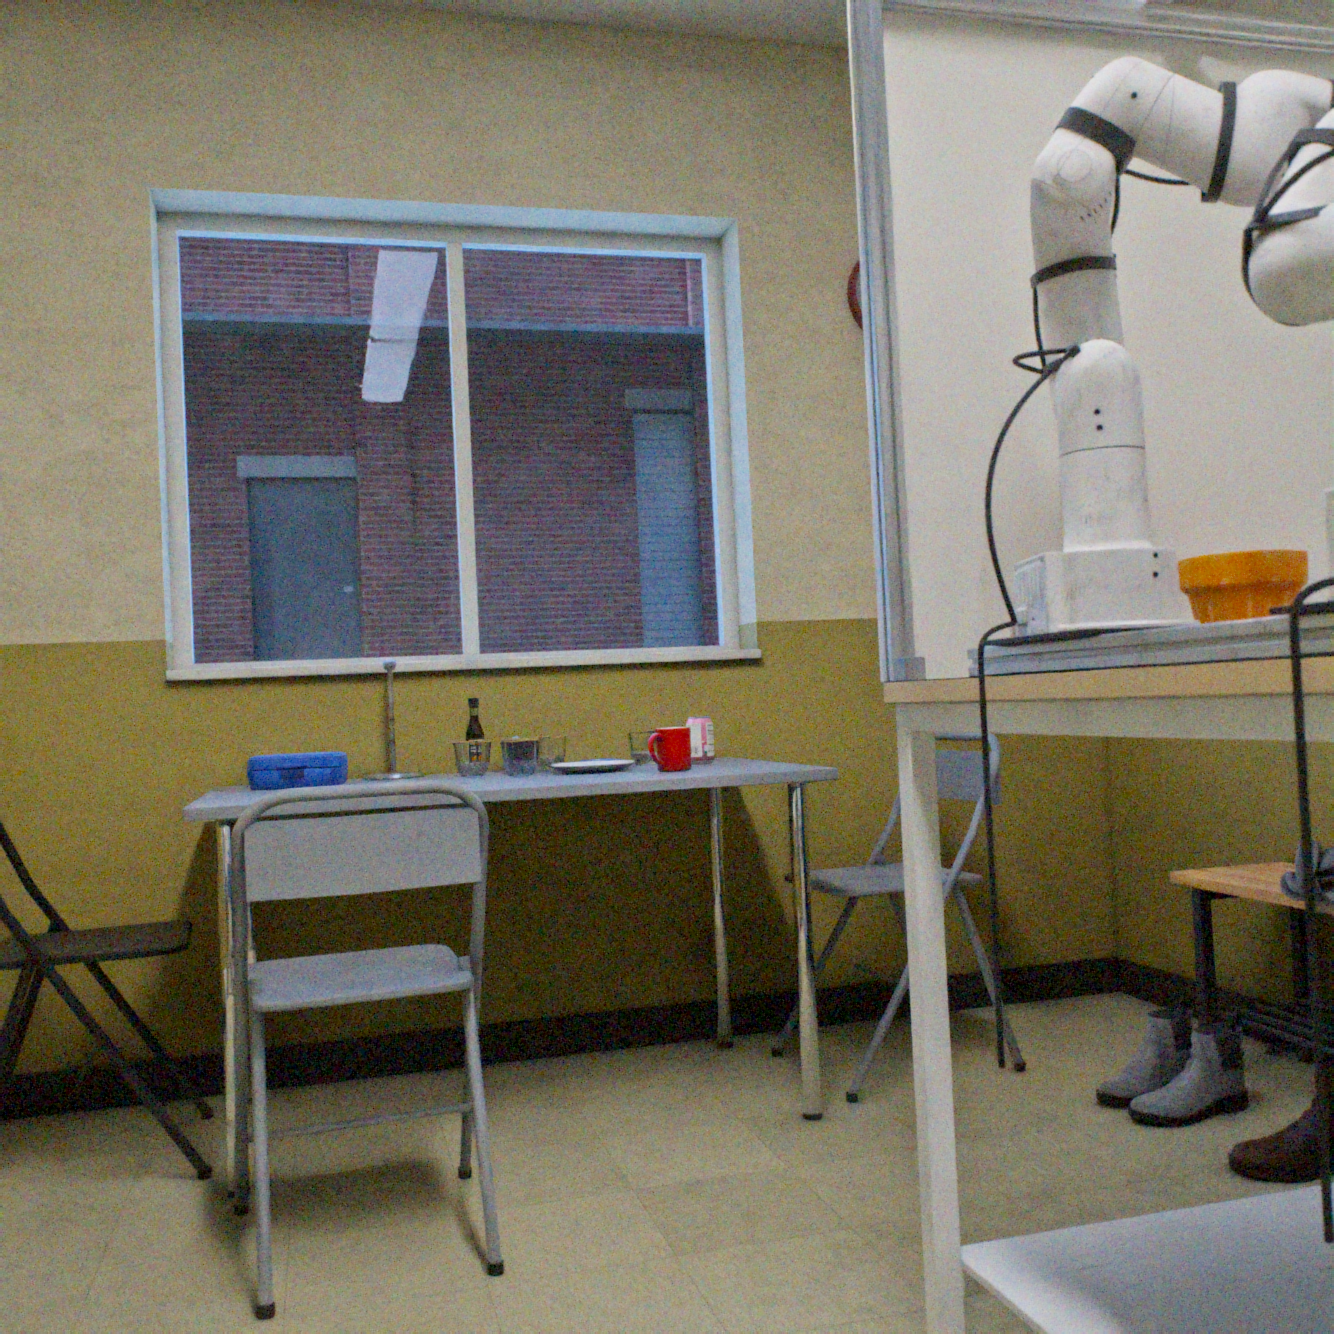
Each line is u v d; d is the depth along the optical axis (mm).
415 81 3343
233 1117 2458
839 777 3570
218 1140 2797
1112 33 1689
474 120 3378
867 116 1562
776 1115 2793
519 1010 3327
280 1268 2131
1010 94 1647
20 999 2502
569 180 3436
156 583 3142
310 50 3278
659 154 3502
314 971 2270
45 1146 2810
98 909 3084
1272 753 3121
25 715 3059
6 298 3080
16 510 3069
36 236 3101
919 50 1617
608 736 3411
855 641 3596
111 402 3131
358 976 2209
